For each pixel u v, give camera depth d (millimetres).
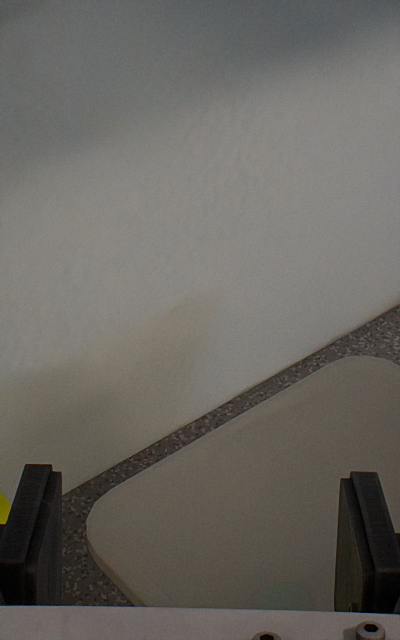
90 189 657
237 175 731
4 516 528
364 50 758
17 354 675
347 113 774
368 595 211
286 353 846
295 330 841
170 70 658
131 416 764
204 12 656
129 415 763
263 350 826
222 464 636
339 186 802
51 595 234
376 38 761
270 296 805
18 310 661
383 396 662
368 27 751
